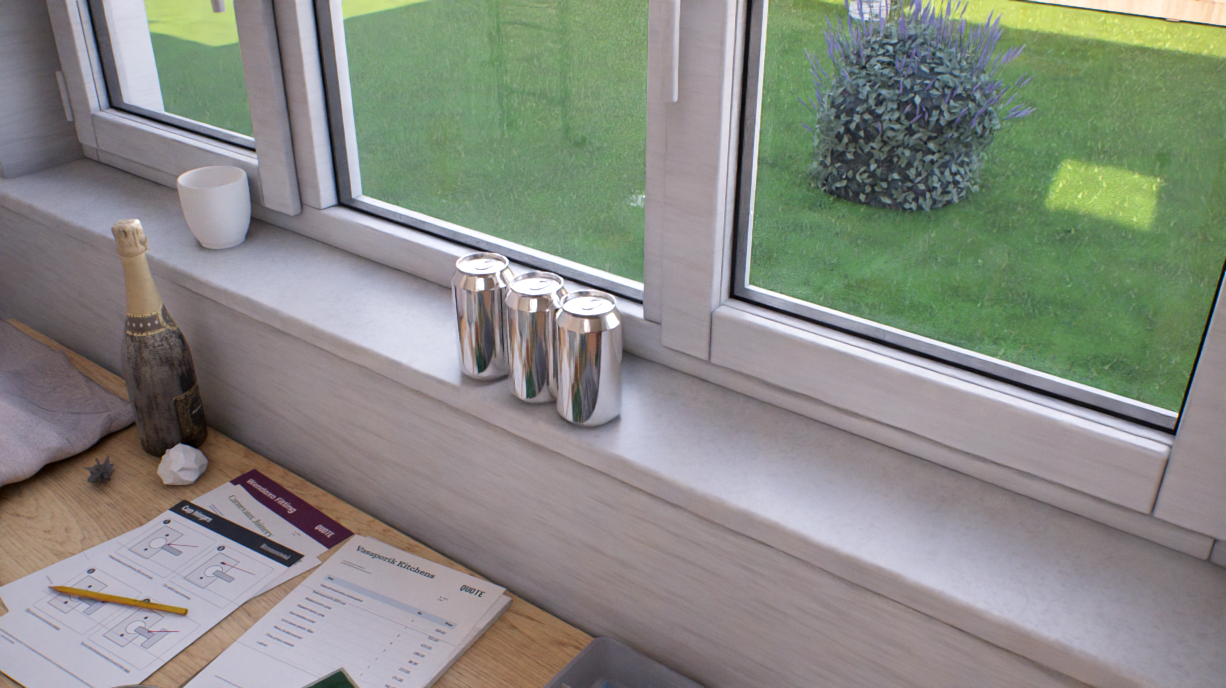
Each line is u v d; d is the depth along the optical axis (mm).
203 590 1181
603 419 1053
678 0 904
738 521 952
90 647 1102
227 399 1526
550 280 1077
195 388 1405
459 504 1271
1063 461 899
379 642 1102
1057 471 906
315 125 1389
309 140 1396
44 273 1749
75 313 1734
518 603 1169
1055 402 915
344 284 1352
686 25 958
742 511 946
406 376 1174
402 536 1270
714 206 1018
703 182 1014
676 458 1014
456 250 1324
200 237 1438
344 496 1429
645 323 1160
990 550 895
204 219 1413
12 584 1187
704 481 982
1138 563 880
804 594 986
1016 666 872
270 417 1469
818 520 931
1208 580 861
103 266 1605
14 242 1776
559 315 1020
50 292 1764
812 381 1027
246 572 1208
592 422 1051
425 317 1272
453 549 1317
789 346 1027
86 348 1762
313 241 1475
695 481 982
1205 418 813
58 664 1080
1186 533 880
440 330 1243
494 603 1156
